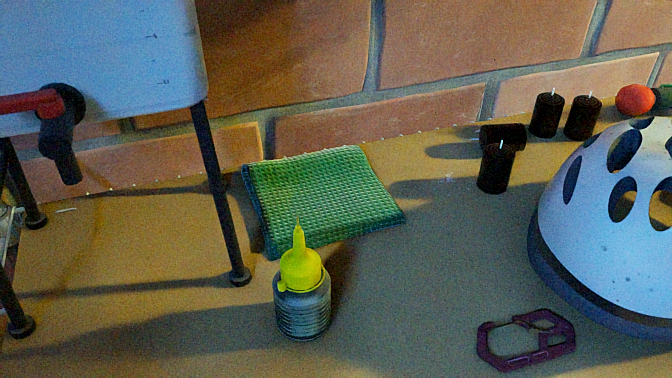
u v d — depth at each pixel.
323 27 0.633
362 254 0.573
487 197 0.640
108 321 0.510
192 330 0.503
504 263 0.563
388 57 0.683
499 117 0.802
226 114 0.665
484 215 0.617
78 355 0.483
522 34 0.723
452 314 0.515
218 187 0.468
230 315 0.515
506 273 0.553
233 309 0.520
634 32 0.778
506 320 0.510
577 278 0.473
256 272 0.555
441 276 0.550
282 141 0.712
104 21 0.353
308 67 0.659
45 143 0.334
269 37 0.621
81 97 0.373
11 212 0.630
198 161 0.693
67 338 0.497
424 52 0.695
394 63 0.691
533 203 0.632
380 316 0.514
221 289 0.539
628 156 0.612
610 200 0.467
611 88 0.835
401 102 0.731
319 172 0.661
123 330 0.503
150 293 0.535
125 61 0.372
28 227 0.601
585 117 0.700
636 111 0.746
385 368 0.473
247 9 0.593
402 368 0.473
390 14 0.647
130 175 0.676
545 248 0.522
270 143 0.712
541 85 0.788
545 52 0.754
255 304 0.525
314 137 0.724
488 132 0.682
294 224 0.594
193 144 0.675
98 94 0.381
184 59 0.386
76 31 0.351
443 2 0.659
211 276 0.551
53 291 0.537
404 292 0.535
